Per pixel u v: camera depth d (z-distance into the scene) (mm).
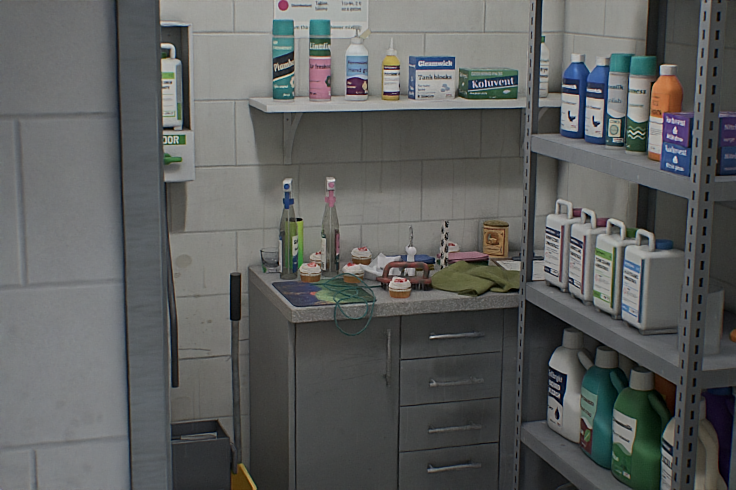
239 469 3777
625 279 3170
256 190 3987
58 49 1487
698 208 2740
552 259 3559
